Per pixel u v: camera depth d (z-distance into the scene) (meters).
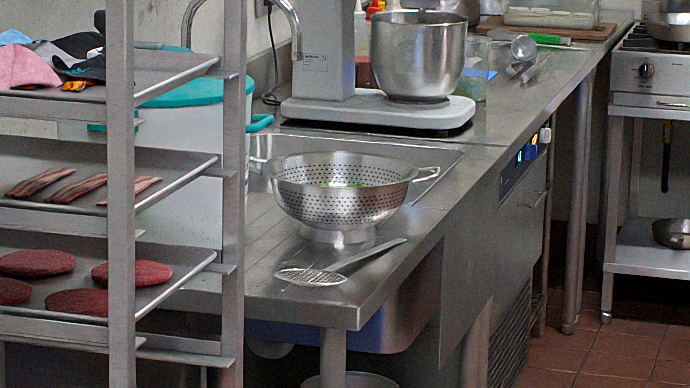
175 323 3.811
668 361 5.246
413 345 4.142
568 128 6.115
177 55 2.337
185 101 2.846
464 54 4.041
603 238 6.086
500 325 4.307
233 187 2.383
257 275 2.887
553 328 5.522
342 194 3.005
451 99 4.150
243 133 2.376
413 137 3.935
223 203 2.393
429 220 3.248
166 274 2.313
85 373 3.517
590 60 5.006
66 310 2.159
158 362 3.904
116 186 2.003
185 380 4.083
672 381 5.079
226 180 2.384
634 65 5.337
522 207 4.347
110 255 2.025
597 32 5.383
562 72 4.773
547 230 5.345
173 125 2.853
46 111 2.033
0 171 2.330
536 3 6.047
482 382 4.056
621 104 5.374
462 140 3.916
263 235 3.122
